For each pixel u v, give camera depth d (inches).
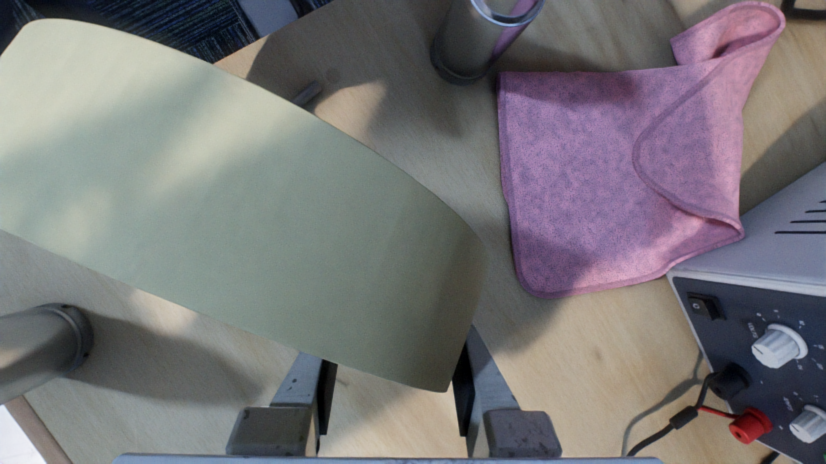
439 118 9.49
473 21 7.01
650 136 10.01
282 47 8.93
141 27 35.46
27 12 33.98
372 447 9.21
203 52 36.30
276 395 3.92
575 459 3.08
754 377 8.91
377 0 9.27
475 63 8.32
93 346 8.30
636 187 10.04
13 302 8.06
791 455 8.98
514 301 9.77
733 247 9.14
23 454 11.86
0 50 12.52
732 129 10.01
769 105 10.99
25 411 8.08
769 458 10.84
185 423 8.58
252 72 8.83
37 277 8.14
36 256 8.14
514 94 9.51
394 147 9.32
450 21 7.73
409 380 3.31
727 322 8.87
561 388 9.95
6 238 8.05
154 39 35.64
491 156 9.69
